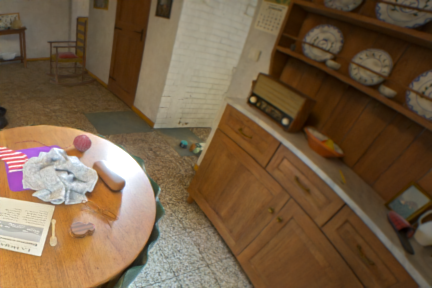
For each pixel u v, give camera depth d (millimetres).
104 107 3066
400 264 383
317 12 595
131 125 2725
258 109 1039
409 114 346
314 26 667
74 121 2779
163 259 1515
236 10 1572
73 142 1020
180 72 2141
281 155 911
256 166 1093
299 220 862
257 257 1177
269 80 904
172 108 2494
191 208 1810
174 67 2090
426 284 288
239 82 1357
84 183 866
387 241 428
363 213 521
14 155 1018
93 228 725
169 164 2203
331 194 669
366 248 522
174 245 1584
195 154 2336
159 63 2214
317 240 765
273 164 974
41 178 856
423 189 371
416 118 325
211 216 1560
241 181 1231
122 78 3081
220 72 2161
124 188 873
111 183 842
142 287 1397
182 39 1850
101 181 901
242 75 1308
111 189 856
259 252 1161
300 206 853
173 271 1451
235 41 1854
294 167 852
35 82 3814
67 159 882
